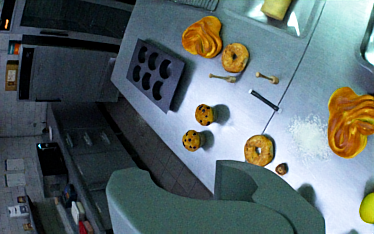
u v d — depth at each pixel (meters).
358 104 0.349
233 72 0.610
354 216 0.369
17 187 2.023
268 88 0.549
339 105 0.383
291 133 0.506
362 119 0.348
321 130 0.448
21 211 1.600
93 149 2.315
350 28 0.374
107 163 2.222
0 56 1.980
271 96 0.544
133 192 0.095
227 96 0.645
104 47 2.369
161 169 2.327
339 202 0.404
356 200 0.371
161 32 0.859
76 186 1.813
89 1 1.790
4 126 2.467
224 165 0.139
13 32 1.451
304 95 0.479
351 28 0.372
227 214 0.077
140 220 0.073
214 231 0.067
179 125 0.794
